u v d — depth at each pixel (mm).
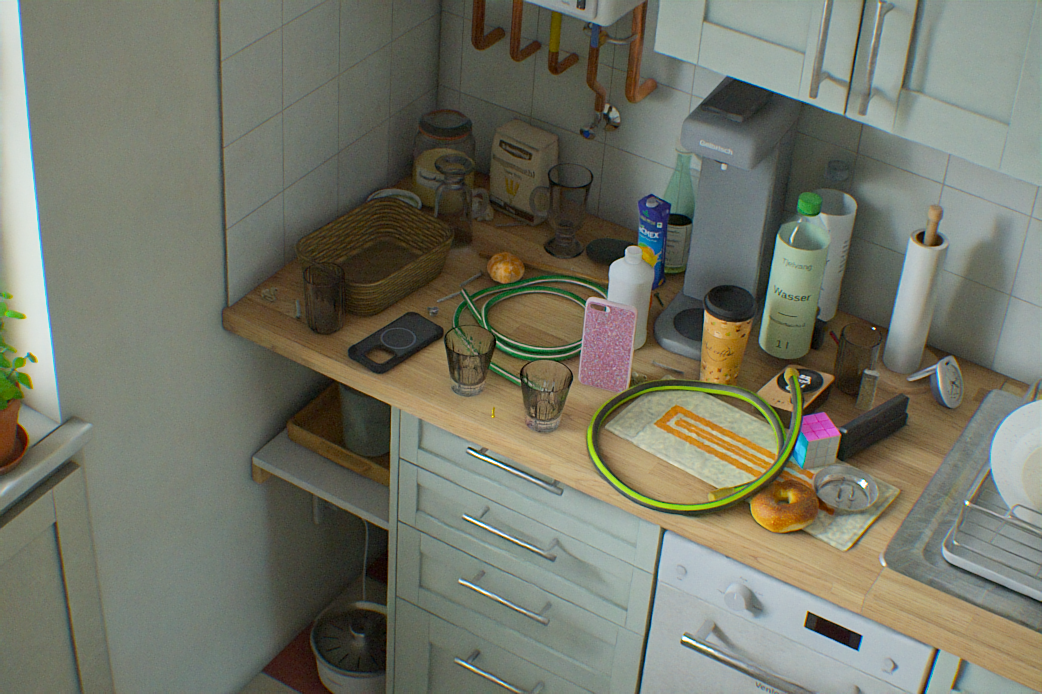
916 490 2617
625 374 2735
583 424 2696
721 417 2724
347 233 2987
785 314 2769
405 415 2819
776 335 2799
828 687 2618
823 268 2735
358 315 2873
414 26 3058
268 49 2703
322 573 3541
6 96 2292
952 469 2658
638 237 2965
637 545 2682
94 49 2355
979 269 2790
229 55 2621
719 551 2539
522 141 3048
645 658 2831
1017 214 2703
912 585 2452
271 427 3155
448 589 2992
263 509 3236
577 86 3044
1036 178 2287
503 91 3137
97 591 2813
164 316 2739
